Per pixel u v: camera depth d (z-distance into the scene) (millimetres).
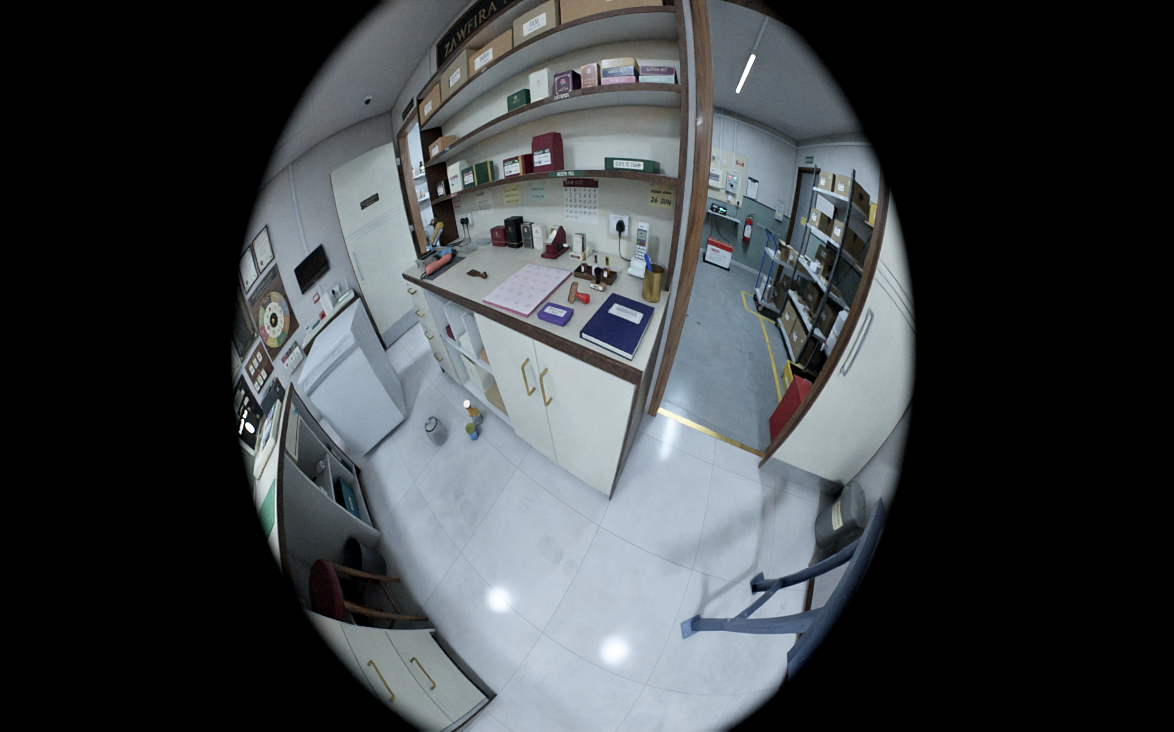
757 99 1114
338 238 1238
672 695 280
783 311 2002
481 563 841
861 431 356
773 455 900
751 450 1123
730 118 1992
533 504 1091
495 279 892
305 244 815
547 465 1254
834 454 550
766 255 2838
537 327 635
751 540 740
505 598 727
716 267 3221
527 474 1215
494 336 798
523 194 1077
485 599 707
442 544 874
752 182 2373
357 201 1243
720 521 884
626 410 589
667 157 635
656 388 1294
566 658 521
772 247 2682
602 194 867
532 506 1083
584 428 771
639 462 1226
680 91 361
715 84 1343
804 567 427
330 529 427
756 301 2466
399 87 862
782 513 755
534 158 786
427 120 827
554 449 1064
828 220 874
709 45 273
